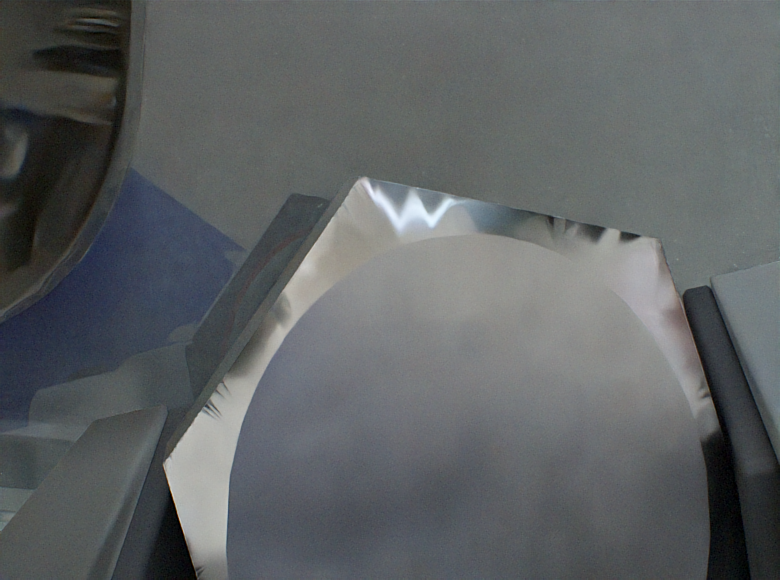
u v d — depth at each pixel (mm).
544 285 120
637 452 120
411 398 119
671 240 397
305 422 119
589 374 120
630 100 396
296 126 391
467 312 119
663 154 397
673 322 121
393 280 119
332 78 391
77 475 137
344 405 119
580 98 395
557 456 120
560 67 395
